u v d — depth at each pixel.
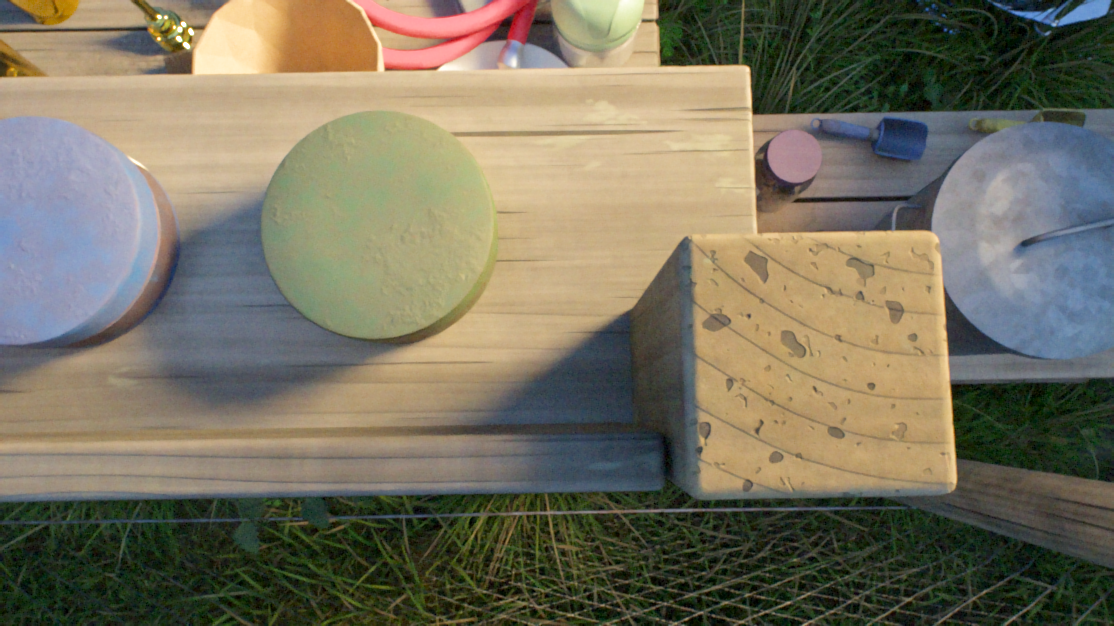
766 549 1.401
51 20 0.705
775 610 1.407
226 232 0.320
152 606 1.445
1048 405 1.465
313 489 0.193
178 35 0.685
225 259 0.319
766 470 0.173
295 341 0.315
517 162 0.323
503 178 0.323
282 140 0.325
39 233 0.284
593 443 0.194
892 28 1.561
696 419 0.175
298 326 0.316
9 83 0.327
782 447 0.174
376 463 0.193
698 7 1.387
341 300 0.281
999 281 0.778
